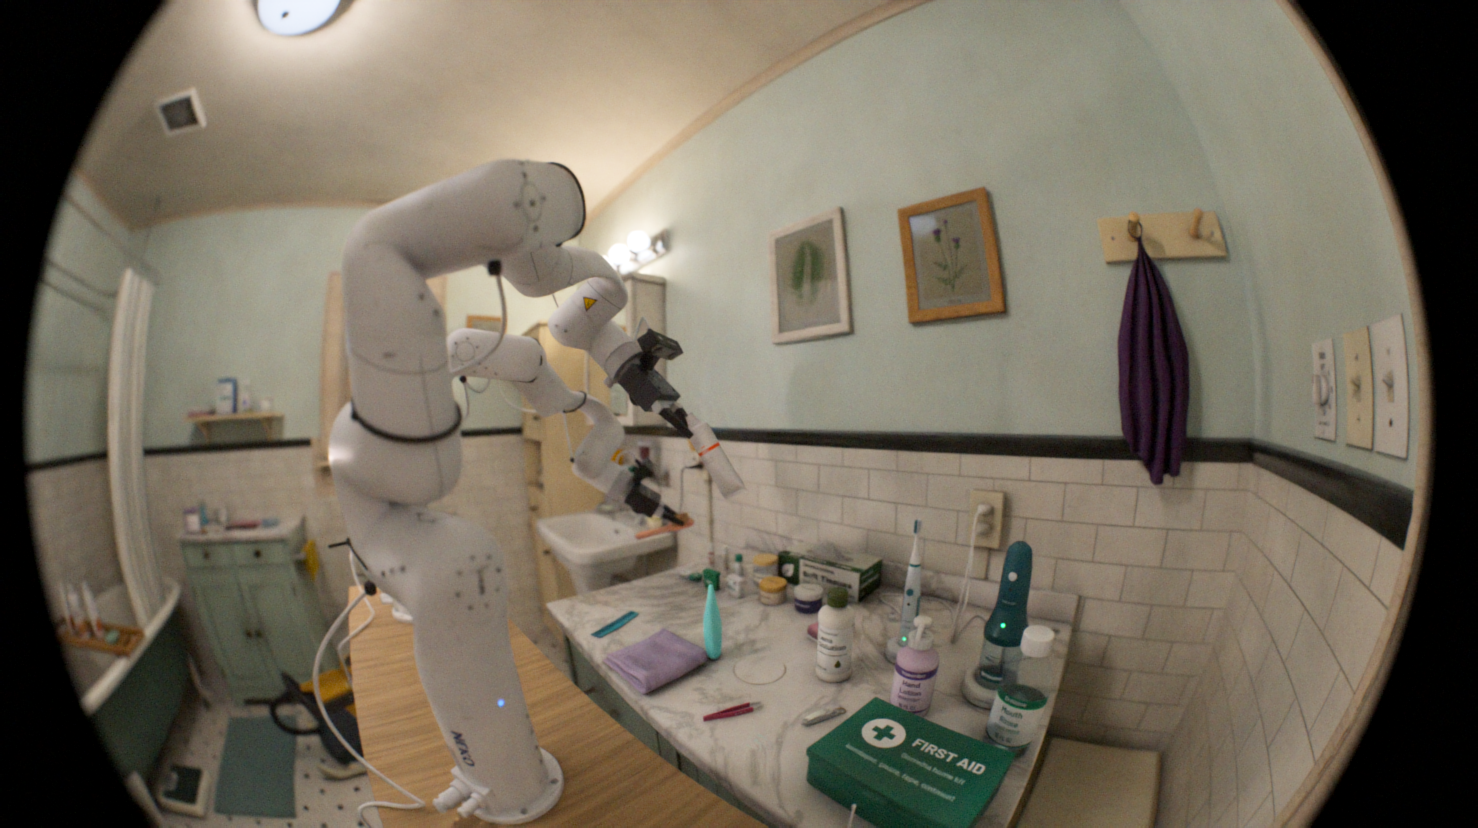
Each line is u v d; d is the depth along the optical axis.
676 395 0.710
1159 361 0.430
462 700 0.252
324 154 0.948
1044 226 0.623
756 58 1.031
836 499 1.039
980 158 0.696
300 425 1.304
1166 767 0.289
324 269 1.335
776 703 0.526
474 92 0.989
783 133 1.103
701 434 0.658
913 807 0.256
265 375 1.153
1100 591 0.556
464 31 0.696
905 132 0.818
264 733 0.607
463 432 1.885
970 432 0.787
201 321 0.822
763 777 0.380
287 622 0.972
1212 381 0.395
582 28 0.826
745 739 0.451
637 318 1.515
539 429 1.847
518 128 1.265
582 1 0.716
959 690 0.491
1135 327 0.475
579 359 1.945
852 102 0.912
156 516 0.564
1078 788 0.380
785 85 1.074
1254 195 0.184
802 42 0.945
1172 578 0.440
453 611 0.251
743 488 0.654
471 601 0.264
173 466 0.700
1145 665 0.449
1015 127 0.618
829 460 1.052
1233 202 0.263
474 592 0.266
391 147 1.117
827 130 0.985
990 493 0.717
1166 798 0.215
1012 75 0.583
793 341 1.137
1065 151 0.550
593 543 1.806
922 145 0.792
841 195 0.980
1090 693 0.531
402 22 0.549
